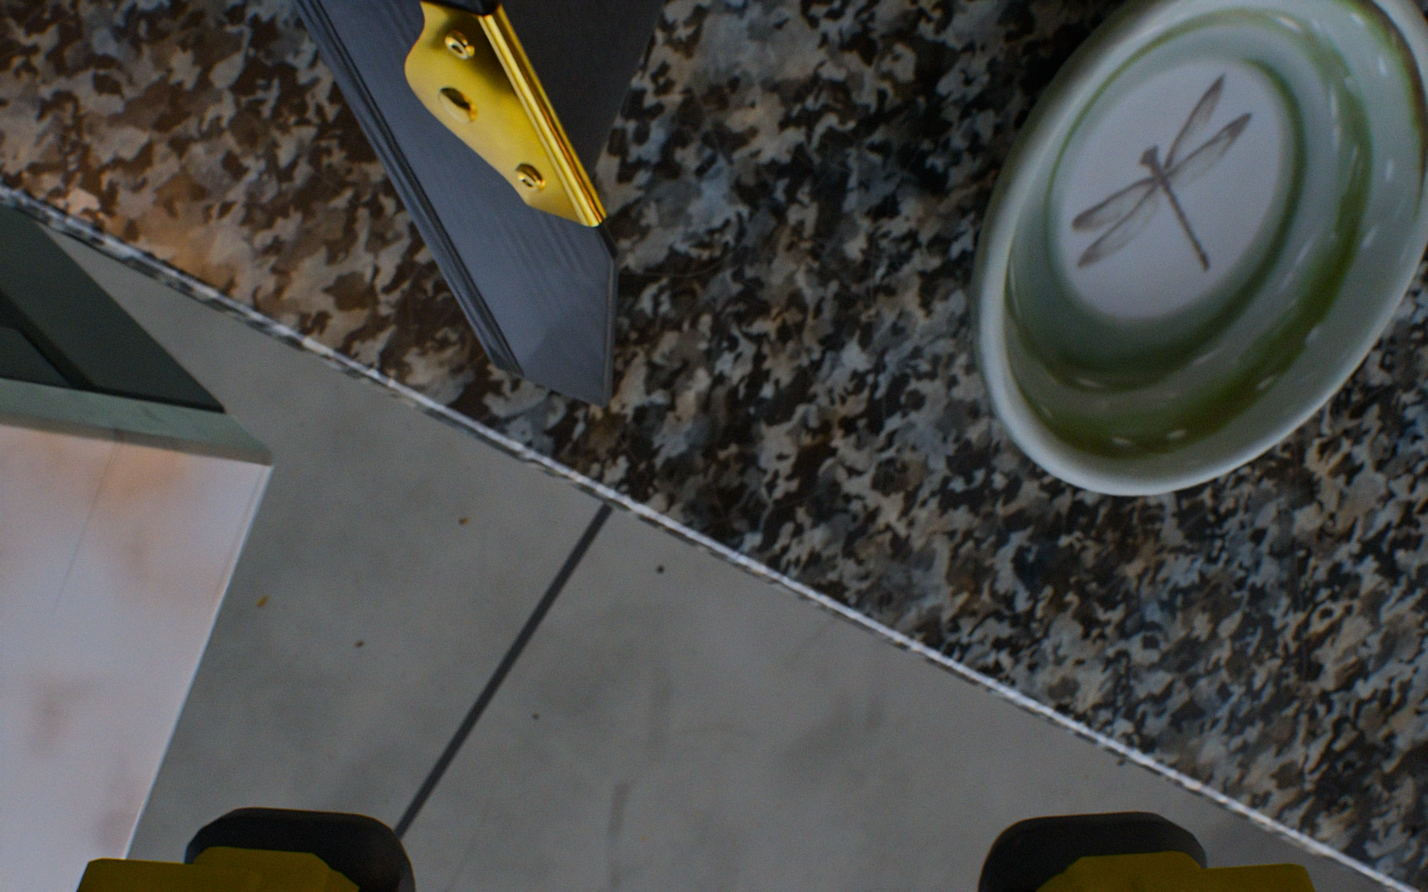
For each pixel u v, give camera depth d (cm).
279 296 59.0
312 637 174.7
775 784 194.4
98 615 61.2
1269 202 68.1
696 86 61.4
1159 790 210.2
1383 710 77.4
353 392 170.0
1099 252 66.5
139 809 63.3
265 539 170.9
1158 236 67.0
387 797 181.2
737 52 61.6
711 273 63.3
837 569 67.7
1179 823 212.3
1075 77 62.4
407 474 173.5
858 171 64.0
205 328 164.4
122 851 63.5
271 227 58.3
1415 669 77.3
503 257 46.7
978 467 68.4
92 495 60.2
